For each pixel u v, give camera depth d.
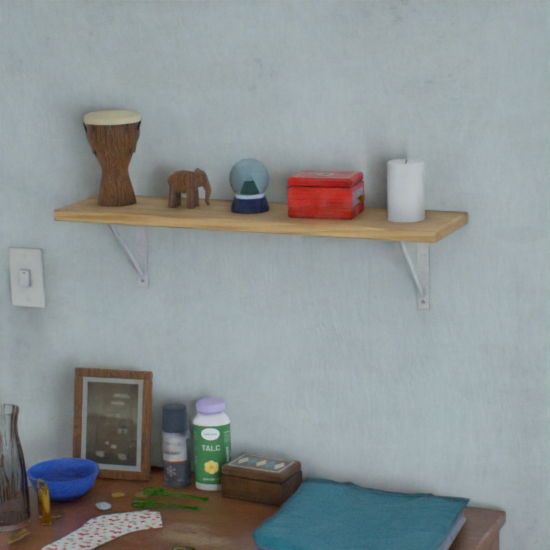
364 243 2.800
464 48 2.650
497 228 2.695
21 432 3.192
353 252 2.812
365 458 2.891
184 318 2.981
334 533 2.574
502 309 2.722
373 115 2.741
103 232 3.012
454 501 2.714
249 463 2.868
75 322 3.082
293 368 2.911
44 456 3.181
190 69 2.864
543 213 2.657
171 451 2.917
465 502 2.704
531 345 2.715
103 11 2.910
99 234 3.017
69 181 3.018
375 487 2.895
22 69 3.007
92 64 2.943
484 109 2.659
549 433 2.737
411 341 2.804
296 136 2.808
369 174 2.768
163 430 2.921
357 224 2.631
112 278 3.026
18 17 2.986
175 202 2.819
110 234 3.007
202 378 2.994
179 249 2.953
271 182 2.847
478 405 2.779
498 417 2.768
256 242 2.886
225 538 2.692
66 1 2.937
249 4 2.790
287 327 2.897
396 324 2.809
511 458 2.775
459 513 2.680
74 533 2.717
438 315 2.773
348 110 2.758
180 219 2.742
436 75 2.680
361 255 2.807
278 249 2.871
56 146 3.013
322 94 2.771
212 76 2.849
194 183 2.796
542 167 2.640
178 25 2.855
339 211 2.671
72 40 2.949
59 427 3.151
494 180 2.679
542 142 2.631
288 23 2.768
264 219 2.696
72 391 3.120
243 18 2.800
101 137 2.814
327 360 2.879
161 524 2.749
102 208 2.840
